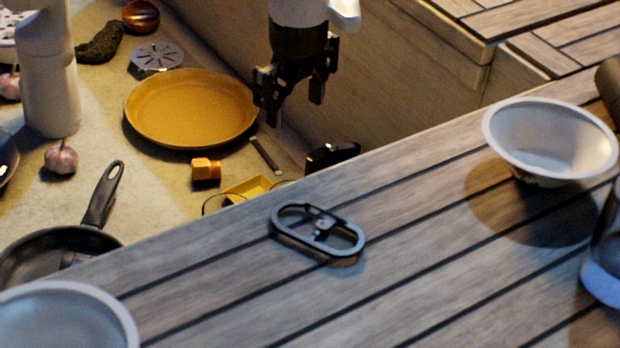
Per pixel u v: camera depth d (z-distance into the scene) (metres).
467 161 0.830
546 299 0.698
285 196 0.768
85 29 1.729
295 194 0.771
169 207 1.345
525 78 1.000
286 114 1.537
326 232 0.729
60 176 1.380
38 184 1.361
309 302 0.674
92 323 0.594
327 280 0.694
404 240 0.737
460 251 0.733
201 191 1.381
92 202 1.278
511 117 0.827
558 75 0.966
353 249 0.710
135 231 1.298
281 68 1.036
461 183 0.803
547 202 0.792
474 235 0.749
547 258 0.735
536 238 0.753
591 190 0.814
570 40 1.029
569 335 0.670
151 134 1.473
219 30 1.657
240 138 1.496
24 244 1.220
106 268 0.683
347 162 0.814
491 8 1.078
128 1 1.829
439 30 1.075
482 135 0.864
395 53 1.199
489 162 0.831
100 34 1.652
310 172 1.291
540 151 0.837
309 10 0.978
